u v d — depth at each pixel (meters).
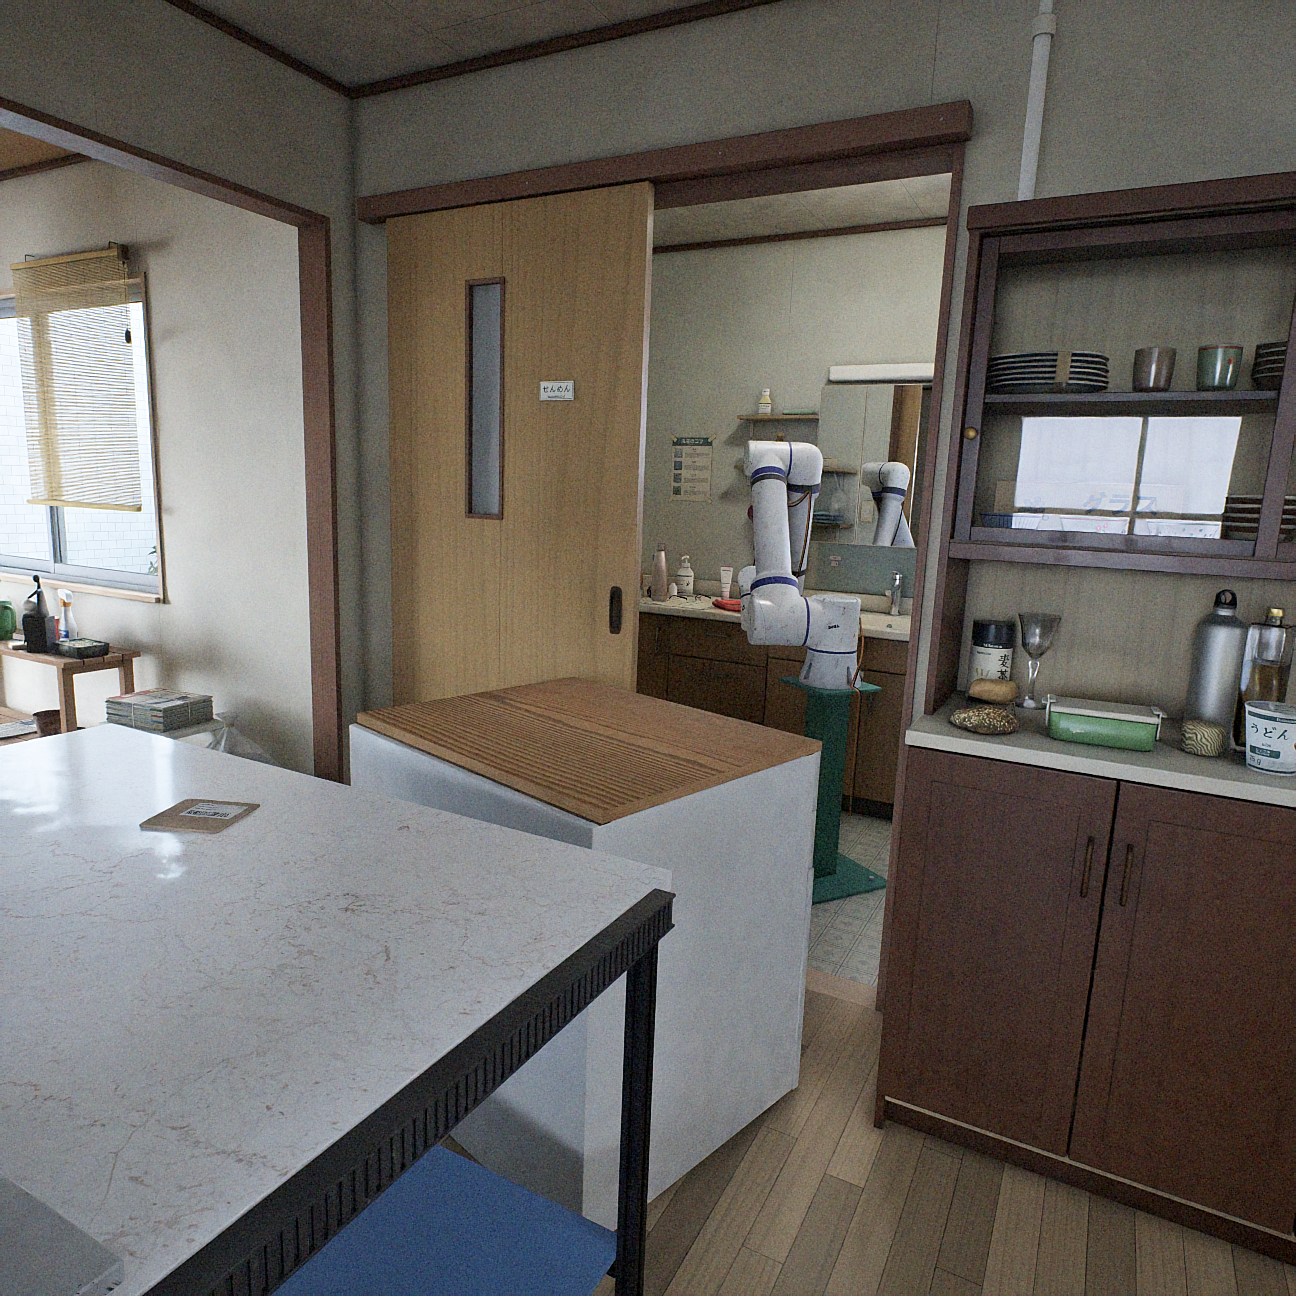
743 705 3.705
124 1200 0.592
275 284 2.856
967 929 1.641
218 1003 0.816
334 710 2.826
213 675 3.281
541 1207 1.293
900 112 1.859
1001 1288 1.449
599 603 2.391
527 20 2.169
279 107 2.395
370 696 2.912
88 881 1.047
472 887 1.070
